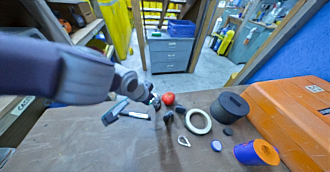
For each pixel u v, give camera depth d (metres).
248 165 0.282
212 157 0.304
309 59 0.542
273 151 0.242
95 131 0.331
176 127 0.361
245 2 4.321
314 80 0.407
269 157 0.231
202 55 2.661
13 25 0.712
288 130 0.281
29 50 0.058
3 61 0.054
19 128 0.624
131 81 0.124
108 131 0.334
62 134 0.318
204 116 0.383
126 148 0.304
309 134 0.245
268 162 0.225
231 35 2.306
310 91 0.350
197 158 0.299
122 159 0.284
